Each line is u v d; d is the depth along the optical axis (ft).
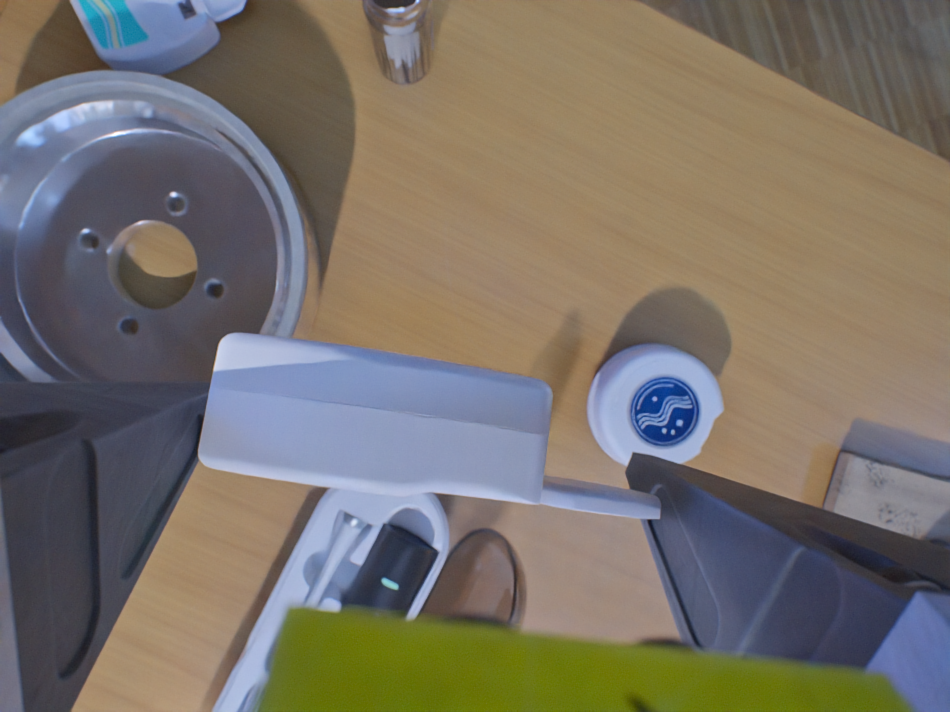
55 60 0.950
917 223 1.016
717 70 0.992
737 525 0.274
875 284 1.018
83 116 0.861
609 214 0.995
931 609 0.177
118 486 0.229
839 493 0.995
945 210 1.017
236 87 0.962
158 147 0.929
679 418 0.943
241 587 0.995
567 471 1.009
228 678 1.000
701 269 1.005
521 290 0.994
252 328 0.946
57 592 0.201
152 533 0.279
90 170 0.926
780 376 1.017
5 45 0.946
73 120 0.861
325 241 0.978
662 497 0.352
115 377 0.940
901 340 1.023
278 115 0.967
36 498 0.172
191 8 0.893
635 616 1.024
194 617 0.994
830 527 0.273
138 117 0.874
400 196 0.980
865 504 0.992
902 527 0.996
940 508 0.998
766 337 1.014
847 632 0.205
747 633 0.255
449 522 1.004
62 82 0.825
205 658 0.997
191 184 0.933
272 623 0.908
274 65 0.963
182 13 0.894
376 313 0.986
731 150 0.999
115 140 0.926
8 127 0.840
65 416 0.228
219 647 0.997
